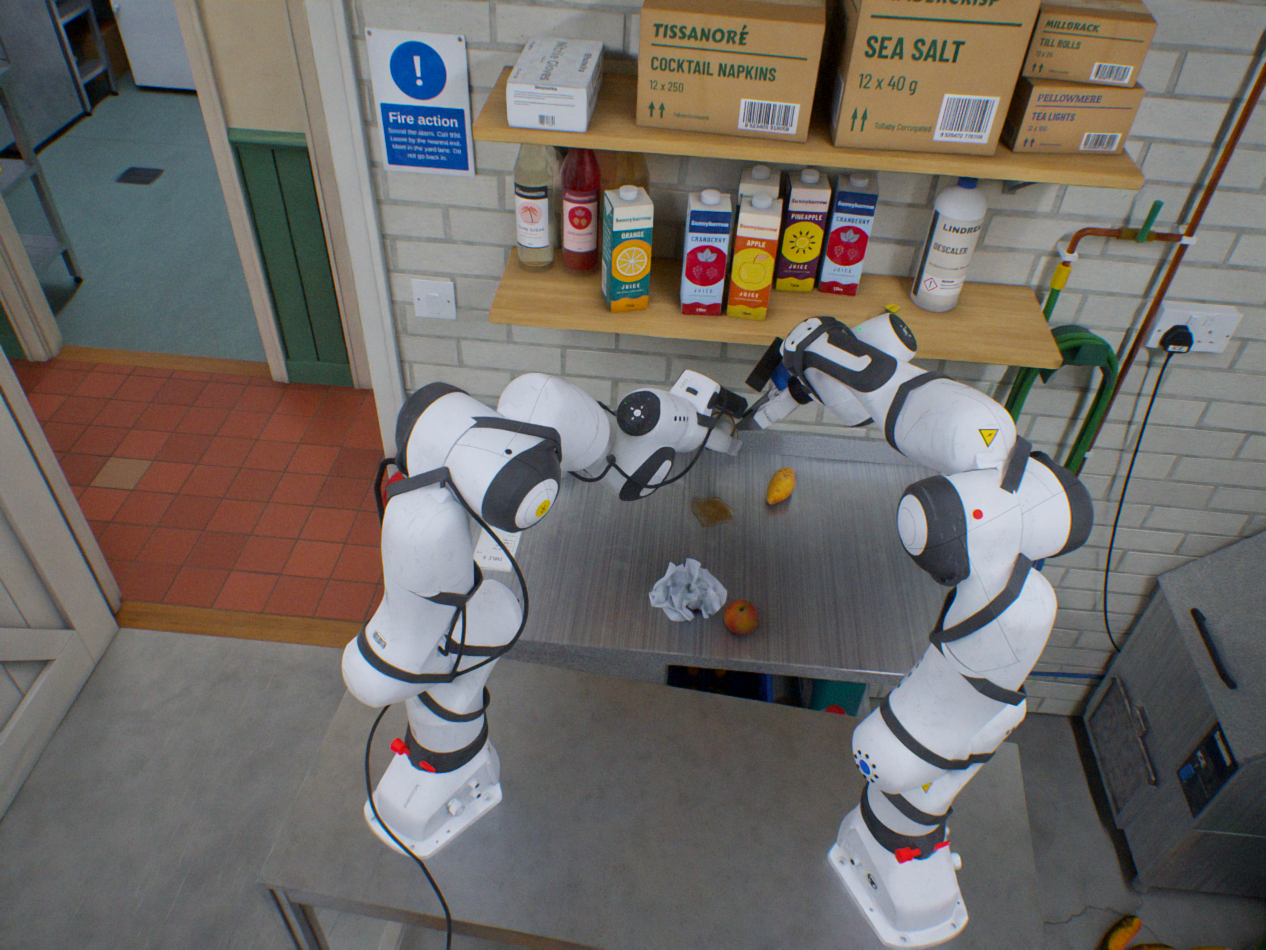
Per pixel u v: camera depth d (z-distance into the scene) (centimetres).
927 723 116.3
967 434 108.0
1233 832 207.7
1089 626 246.5
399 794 143.5
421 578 112.5
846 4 140.3
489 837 146.8
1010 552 104.6
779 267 174.5
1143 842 227.0
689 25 135.3
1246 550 215.0
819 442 210.5
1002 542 103.7
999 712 114.7
